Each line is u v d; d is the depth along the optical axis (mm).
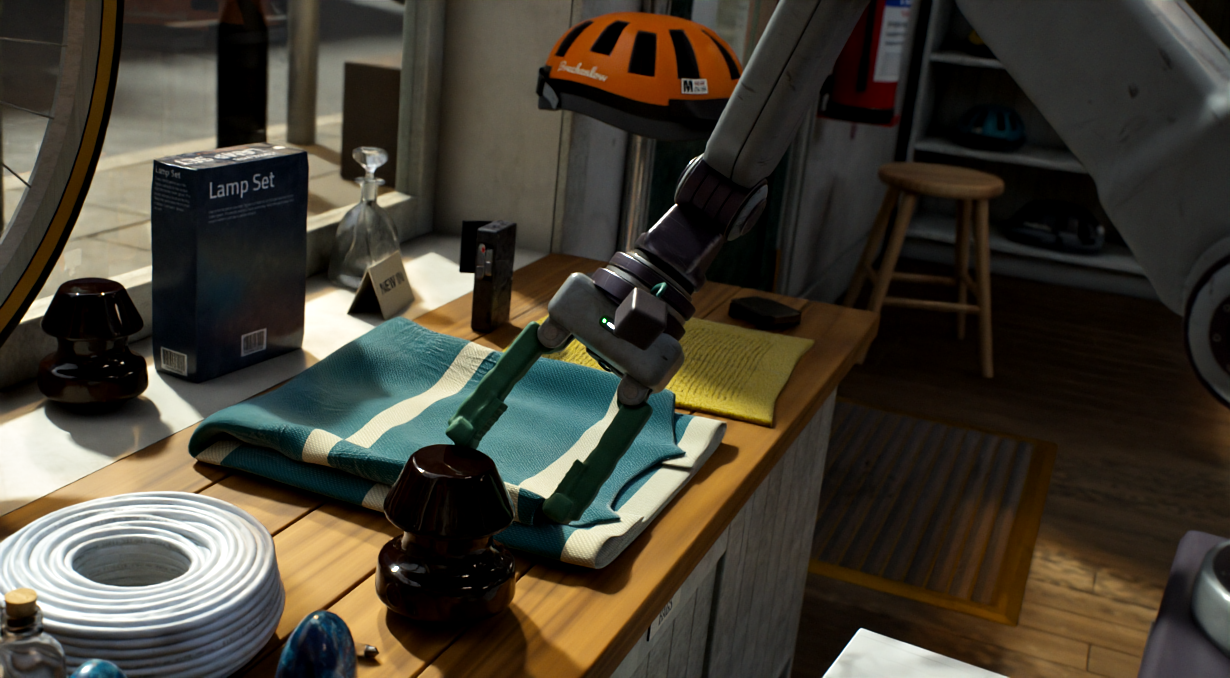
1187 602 624
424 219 1808
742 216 841
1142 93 610
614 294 831
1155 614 2111
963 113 4380
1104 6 619
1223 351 578
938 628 2014
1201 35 610
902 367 3211
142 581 833
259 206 1230
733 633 1372
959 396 3040
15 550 780
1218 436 2920
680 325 841
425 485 813
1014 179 4366
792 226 3012
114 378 1117
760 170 823
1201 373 594
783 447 1228
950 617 2049
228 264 1213
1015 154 4086
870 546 2254
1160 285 612
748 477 1116
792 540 1584
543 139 1736
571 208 1769
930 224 4337
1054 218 4097
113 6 1040
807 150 2976
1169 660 572
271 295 1274
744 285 2837
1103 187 629
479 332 1425
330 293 1523
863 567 2176
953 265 4245
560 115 1717
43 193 1022
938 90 4398
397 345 1240
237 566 781
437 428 1111
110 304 1111
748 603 1413
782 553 1538
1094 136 631
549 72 1541
